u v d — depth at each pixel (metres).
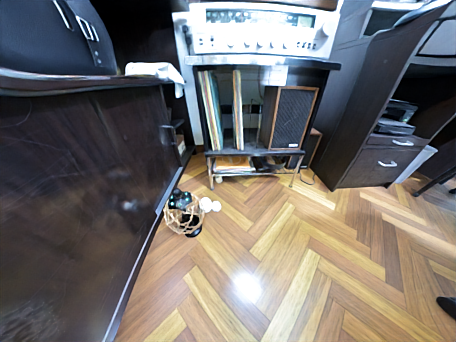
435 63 0.310
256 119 0.933
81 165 0.203
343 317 0.286
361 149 0.510
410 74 0.453
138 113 0.383
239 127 0.533
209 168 0.613
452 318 0.269
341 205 0.606
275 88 0.456
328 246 0.449
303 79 0.531
